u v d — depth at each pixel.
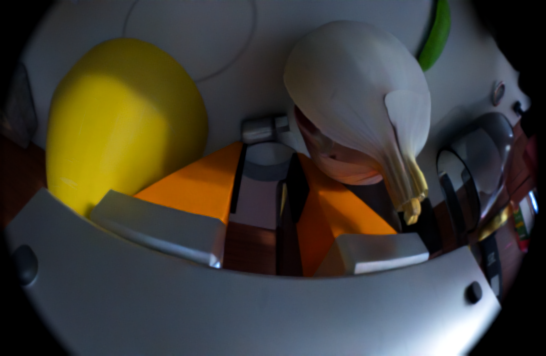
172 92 0.069
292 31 0.068
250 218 0.209
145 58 0.059
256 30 0.067
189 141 0.080
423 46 0.059
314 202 0.062
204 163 0.066
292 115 0.105
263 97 0.096
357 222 0.051
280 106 0.101
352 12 0.056
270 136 0.100
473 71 0.053
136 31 0.055
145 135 0.062
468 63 0.050
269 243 0.222
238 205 0.185
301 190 0.071
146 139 0.063
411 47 0.063
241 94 0.094
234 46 0.073
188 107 0.079
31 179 0.069
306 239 0.062
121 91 0.051
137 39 0.058
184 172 0.057
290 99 0.097
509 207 0.052
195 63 0.077
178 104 0.072
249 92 0.093
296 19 0.063
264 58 0.079
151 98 0.060
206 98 0.094
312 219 0.061
